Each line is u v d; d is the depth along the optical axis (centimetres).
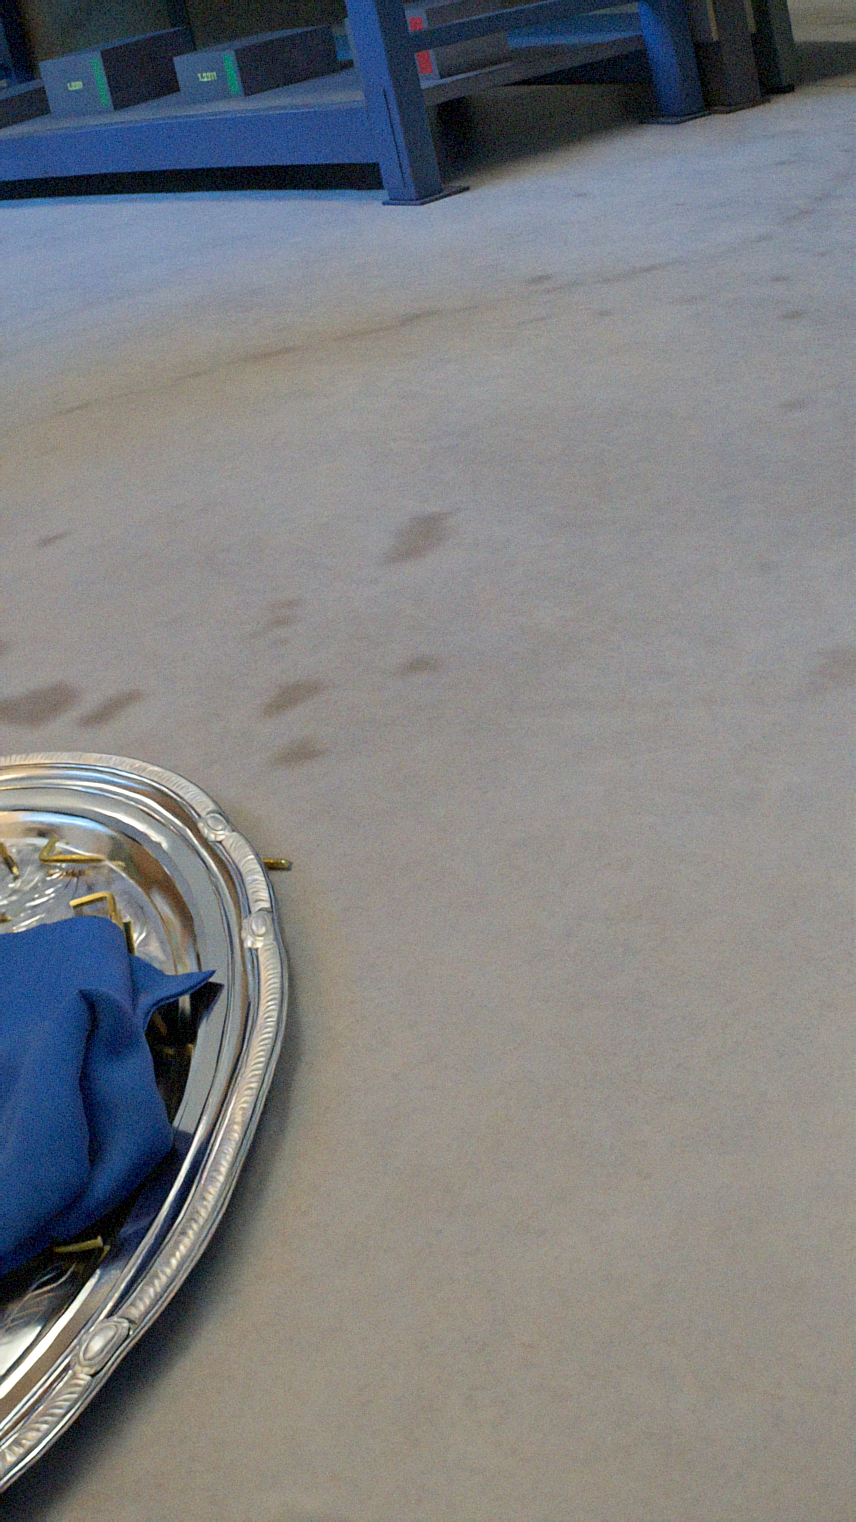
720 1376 40.2
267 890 60.8
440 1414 41.1
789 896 57.1
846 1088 48.4
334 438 108.9
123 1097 49.8
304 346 130.9
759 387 102.5
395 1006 56.4
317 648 81.6
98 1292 45.7
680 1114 49.1
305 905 62.7
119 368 137.6
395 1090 52.7
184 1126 51.4
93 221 212.8
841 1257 42.8
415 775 69.3
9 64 311.9
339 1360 43.4
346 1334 44.2
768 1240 43.9
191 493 105.2
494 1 183.1
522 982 56.2
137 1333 43.3
